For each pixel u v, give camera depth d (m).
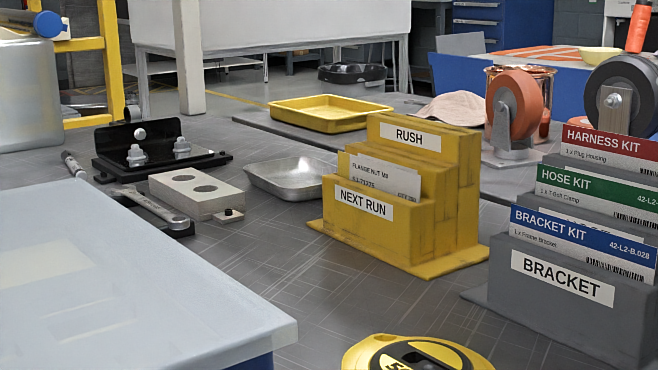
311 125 1.249
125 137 1.075
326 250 0.721
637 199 0.516
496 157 1.034
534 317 0.555
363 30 4.787
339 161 0.754
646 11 3.472
